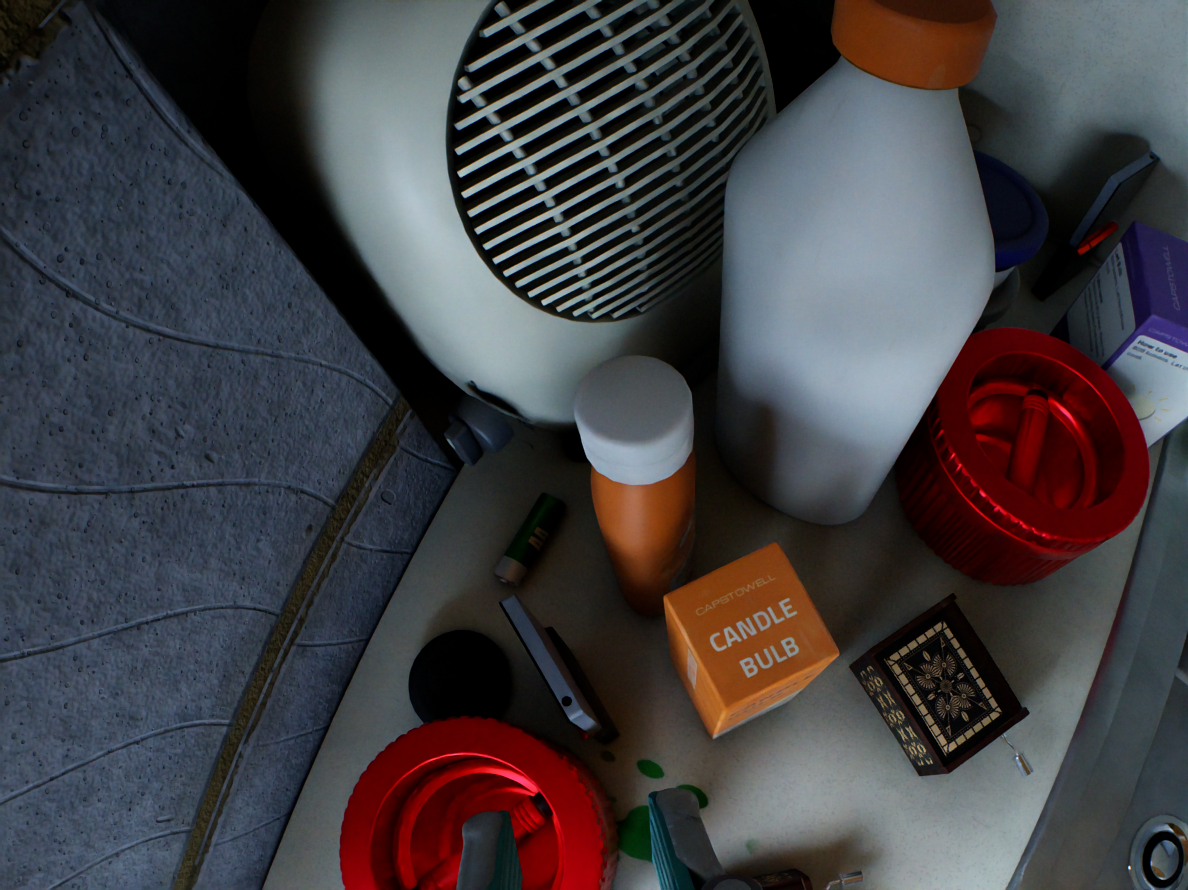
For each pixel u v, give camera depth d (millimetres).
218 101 170
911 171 111
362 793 279
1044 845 309
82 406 138
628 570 266
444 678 325
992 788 316
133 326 137
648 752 340
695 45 173
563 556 342
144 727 230
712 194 206
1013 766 314
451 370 280
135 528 181
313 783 365
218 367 174
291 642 296
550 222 191
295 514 252
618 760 342
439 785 302
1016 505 238
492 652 341
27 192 87
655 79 154
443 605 351
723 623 223
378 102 138
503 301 217
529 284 217
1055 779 310
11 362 111
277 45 131
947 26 72
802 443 249
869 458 244
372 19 120
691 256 231
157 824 262
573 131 159
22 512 139
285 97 142
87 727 201
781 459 271
